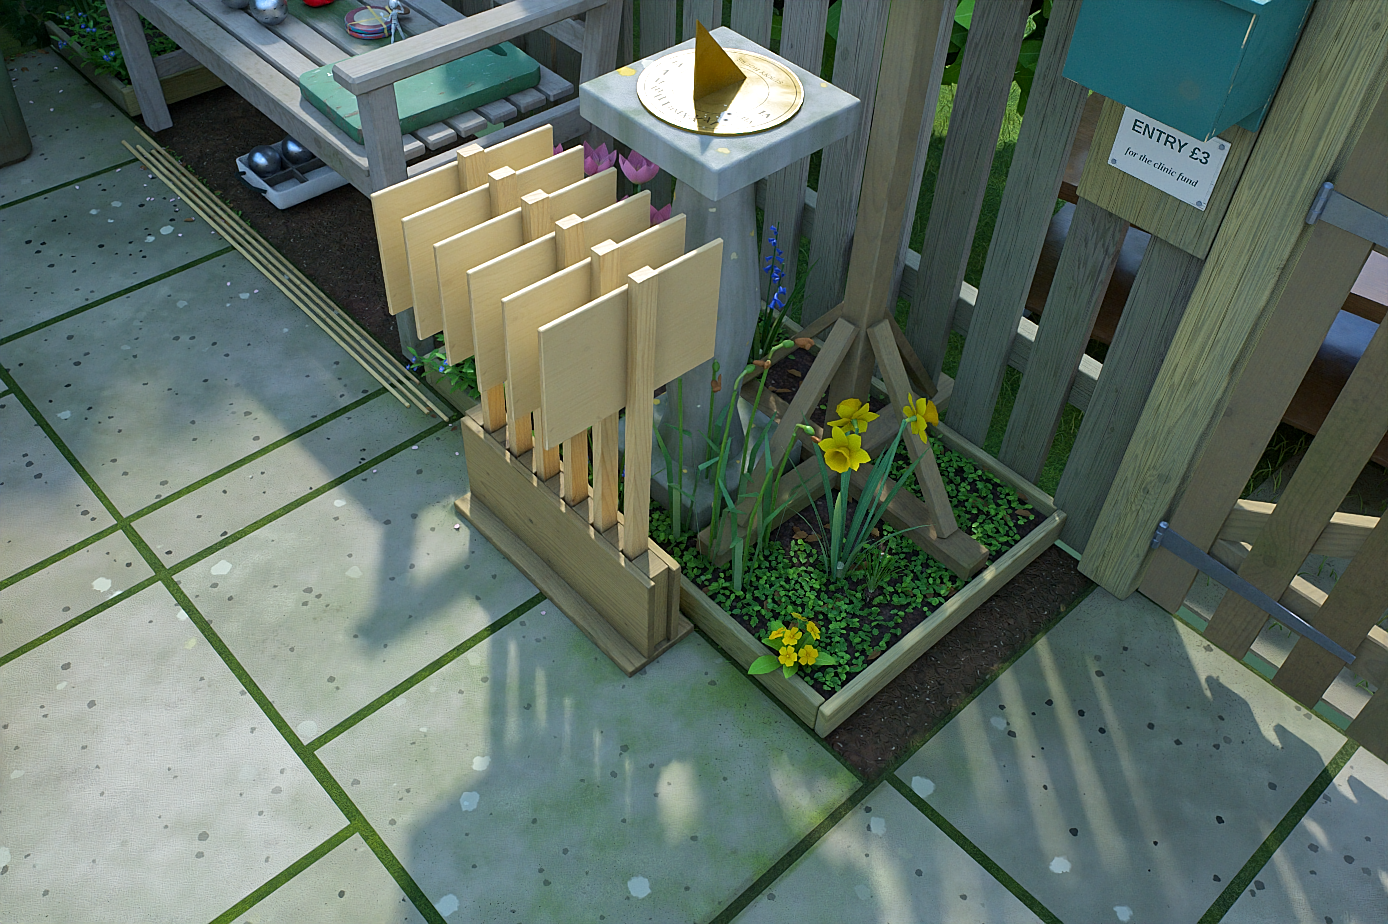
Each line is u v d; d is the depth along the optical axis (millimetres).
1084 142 2267
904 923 1684
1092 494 2064
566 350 1497
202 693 1895
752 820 1781
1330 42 1405
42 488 2173
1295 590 1827
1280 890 1740
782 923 1677
